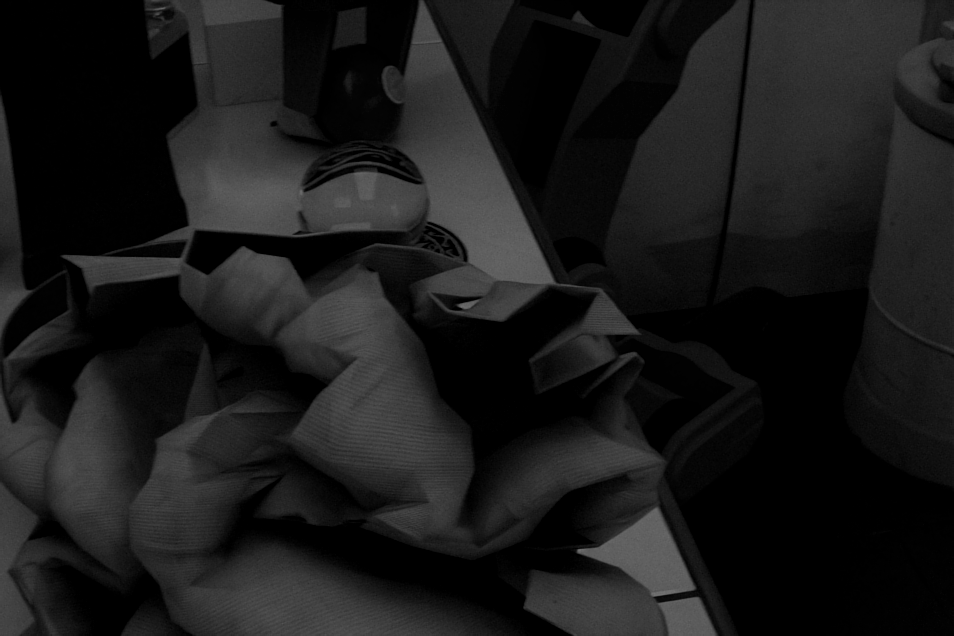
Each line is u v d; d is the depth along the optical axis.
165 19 0.711
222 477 0.307
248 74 0.760
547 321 0.289
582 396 0.292
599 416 0.316
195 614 0.299
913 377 1.827
